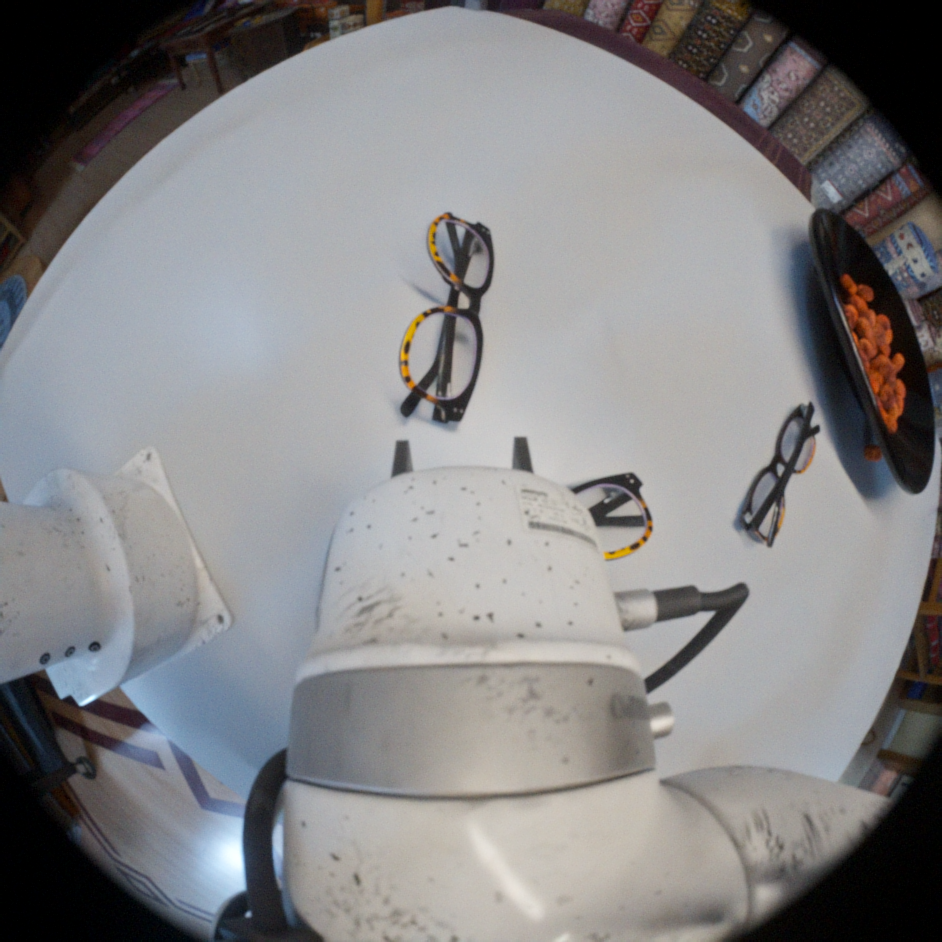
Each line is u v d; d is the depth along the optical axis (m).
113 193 0.224
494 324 0.245
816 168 0.587
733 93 0.558
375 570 0.082
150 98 1.086
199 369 0.220
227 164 0.241
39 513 0.102
